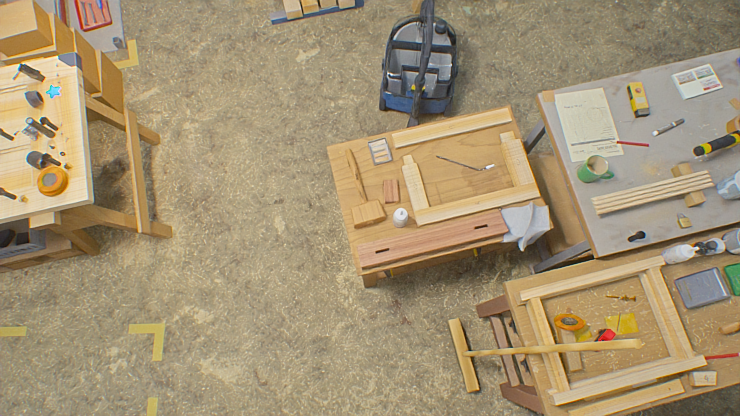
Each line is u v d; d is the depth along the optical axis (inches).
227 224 105.57
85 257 103.55
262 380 96.84
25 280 102.19
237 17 119.94
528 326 69.87
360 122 112.25
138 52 117.20
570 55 117.16
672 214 71.60
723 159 73.98
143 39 118.19
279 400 95.83
